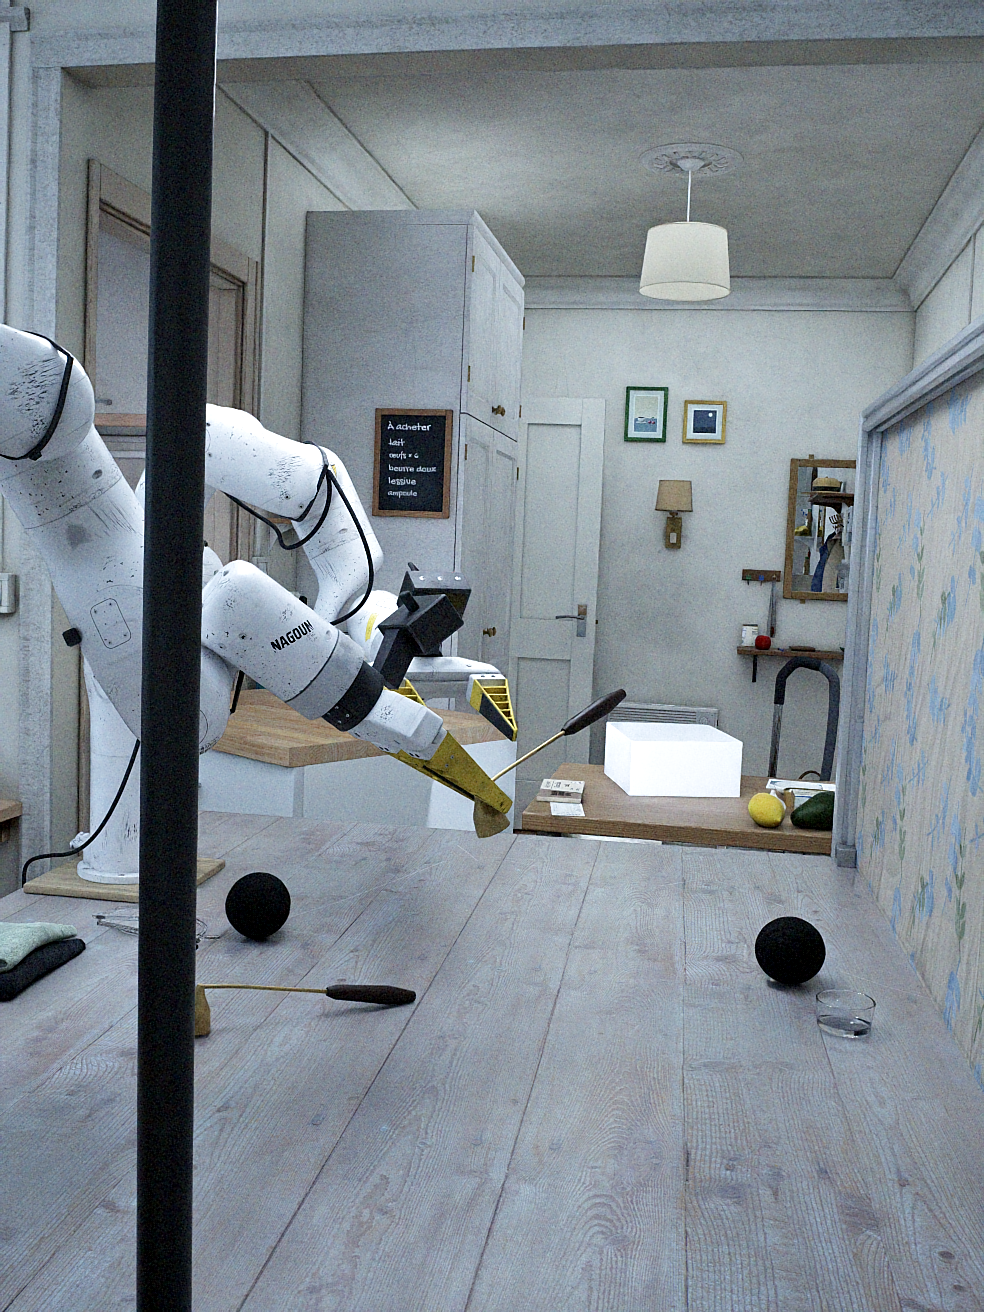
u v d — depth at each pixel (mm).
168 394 368
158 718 376
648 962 1317
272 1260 737
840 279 5558
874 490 1745
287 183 3713
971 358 1102
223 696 952
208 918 1407
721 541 5871
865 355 5682
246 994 1175
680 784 2366
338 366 3912
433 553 3902
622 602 5981
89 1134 883
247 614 960
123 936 1329
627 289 5808
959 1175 873
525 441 5628
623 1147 899
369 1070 1015
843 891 1634
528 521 5669
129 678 910
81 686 2663
